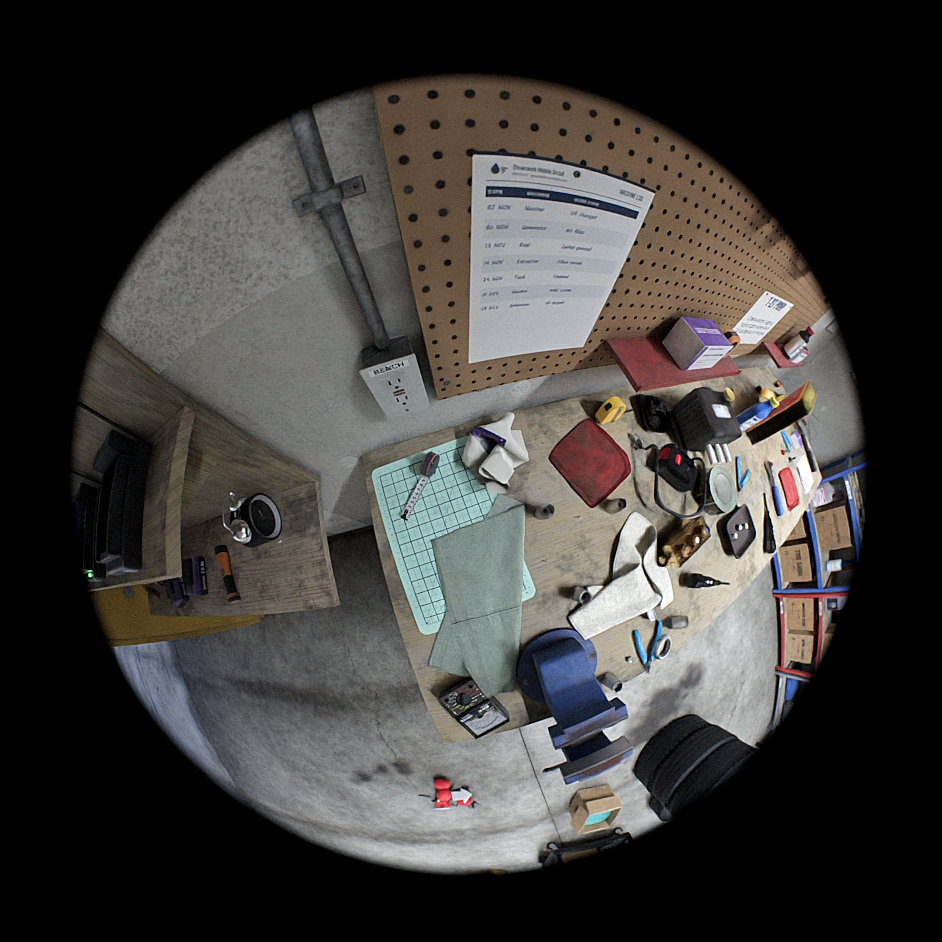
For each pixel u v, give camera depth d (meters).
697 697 0.884
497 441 0.478
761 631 0.942
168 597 0.369
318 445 0.443
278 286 0.157
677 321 0.291
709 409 0.414
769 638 0.896
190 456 0.250
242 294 0.143
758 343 0.399
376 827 0.601
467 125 0.065
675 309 0.281
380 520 0.484
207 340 0.159
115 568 0.095
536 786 0.795
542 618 0.418
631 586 0.399
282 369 0.251
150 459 0.169
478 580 0.439
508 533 0.462
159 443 0.176
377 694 1.062
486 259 0.188
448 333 0.272
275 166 0.058
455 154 0.088
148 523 0.143
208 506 0.442
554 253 0.189
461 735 0.341
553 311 0.270
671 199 0.108
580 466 0.500
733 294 0.231
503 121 0.063
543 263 0.200
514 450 0.471
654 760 0.656
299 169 0.070
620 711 0.231
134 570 0.113
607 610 0.404
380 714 1.017
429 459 0.463
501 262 0.193
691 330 0.271
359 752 0.904
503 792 0.790
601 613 0.404
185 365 0.163
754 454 0.500
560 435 0.529
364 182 0.103
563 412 0.547
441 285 0.207
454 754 0.923
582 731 0.226
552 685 0.308
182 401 0.185
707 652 0.995
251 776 0.631
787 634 0.769
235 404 0.259
